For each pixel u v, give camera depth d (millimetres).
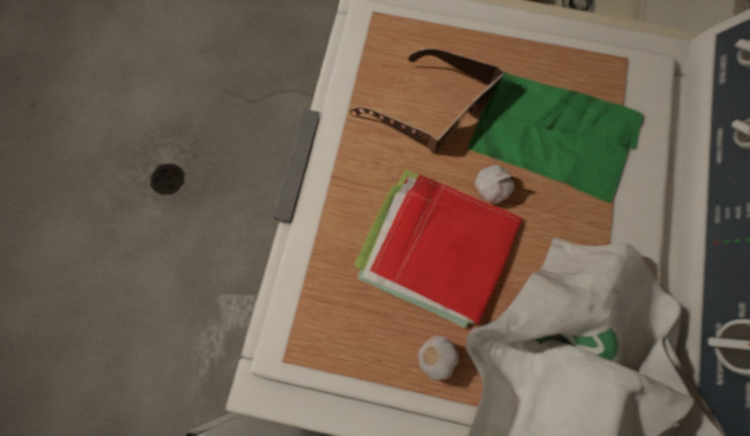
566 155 693
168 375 1514
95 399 1495
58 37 1821
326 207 676
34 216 1643
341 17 785
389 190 683
